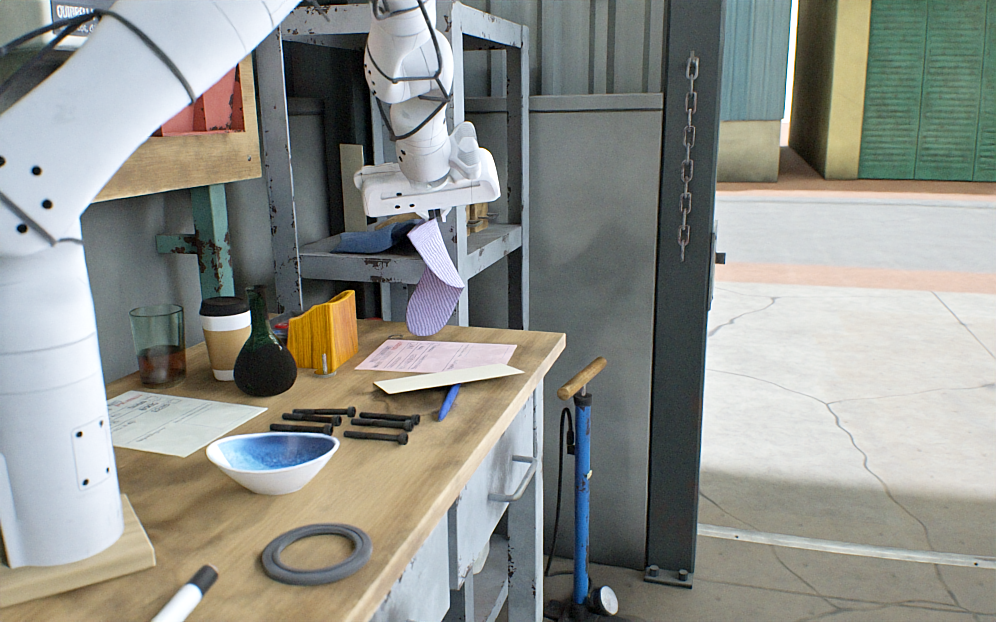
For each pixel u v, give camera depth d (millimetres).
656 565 2021
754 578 1995
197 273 1491
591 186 1841
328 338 1122
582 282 1901
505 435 1093
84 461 619
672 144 1769
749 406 3128
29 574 605
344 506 745
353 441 889
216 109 1257
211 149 1286
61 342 593
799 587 1954
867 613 1842
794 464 2623
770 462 2639
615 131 1797
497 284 1965
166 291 1413
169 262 1416
